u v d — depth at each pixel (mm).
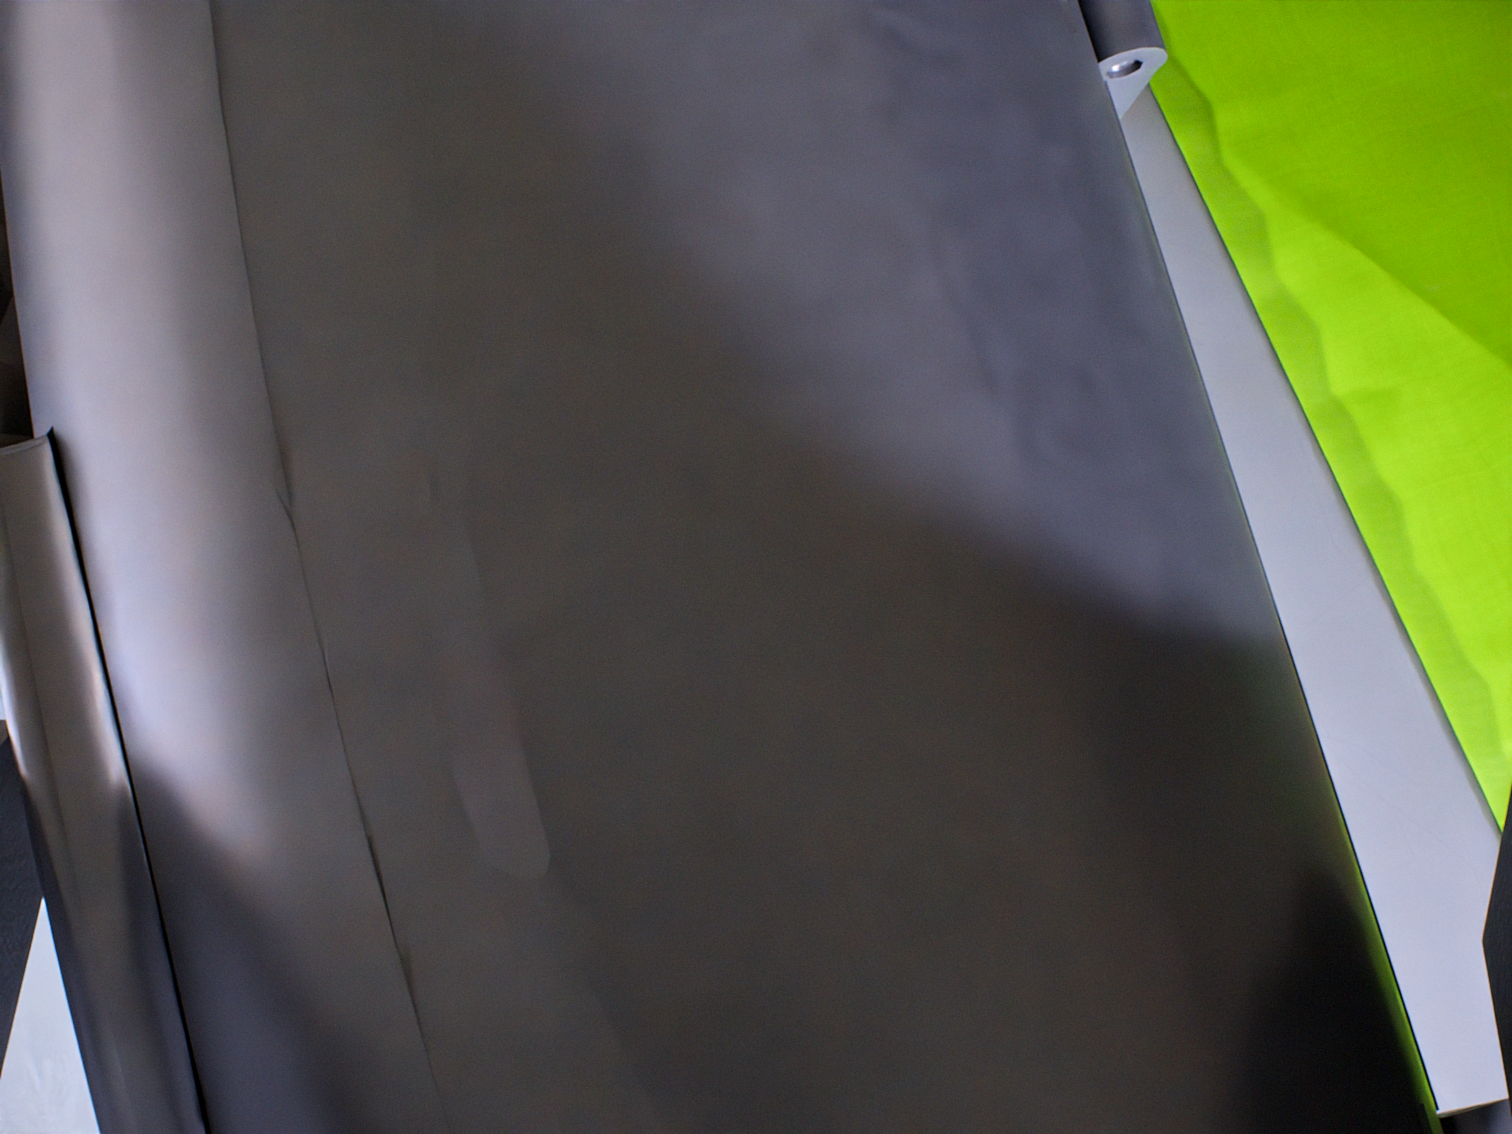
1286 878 116
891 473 114
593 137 116
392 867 109
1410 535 321
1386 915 308
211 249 116
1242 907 114
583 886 108
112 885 117
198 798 113
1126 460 119
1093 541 116
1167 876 112
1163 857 112
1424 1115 118
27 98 124
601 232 115
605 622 111
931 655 112
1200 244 333
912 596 112
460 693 110
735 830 109
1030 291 119
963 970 109
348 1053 109
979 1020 108
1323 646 318
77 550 120
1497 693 315
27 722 119
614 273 115
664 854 109
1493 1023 304
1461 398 326
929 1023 108
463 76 117
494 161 116
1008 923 110
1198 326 330
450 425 113
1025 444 116
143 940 116
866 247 116
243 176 116
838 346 115
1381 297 330
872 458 114
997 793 111
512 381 113
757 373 114
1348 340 328
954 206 119
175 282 116
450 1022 108
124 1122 115
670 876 109
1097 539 116
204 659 113
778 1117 107
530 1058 107
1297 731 122
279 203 116
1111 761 113
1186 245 333
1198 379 128
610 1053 107
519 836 109
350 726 111
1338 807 124
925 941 109
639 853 109
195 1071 115
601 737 110
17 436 217
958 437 115
